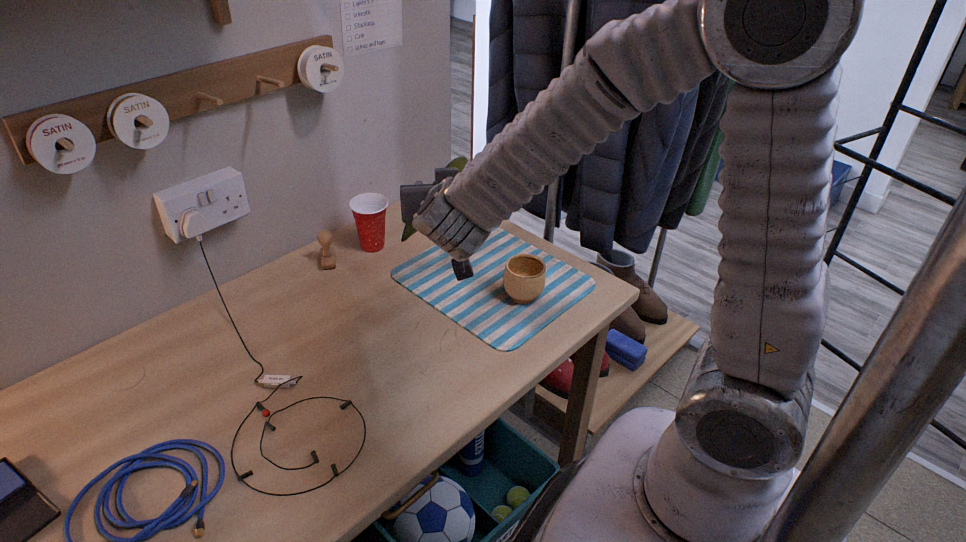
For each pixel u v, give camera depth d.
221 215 1.098
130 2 0.877
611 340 1.934
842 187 2.975
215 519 0.814
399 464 0.893
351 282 1.223
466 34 5.020
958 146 3.616
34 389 0.979
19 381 0.997
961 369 0.340
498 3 1.303
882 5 2.570
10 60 0.801
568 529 0.728
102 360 1.035
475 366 1.052
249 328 1.110
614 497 0.761
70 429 0.920
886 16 2.577
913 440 0.381
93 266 1.008
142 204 1.024
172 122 1.001
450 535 1.409
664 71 0.483
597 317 1.162
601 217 1.358
